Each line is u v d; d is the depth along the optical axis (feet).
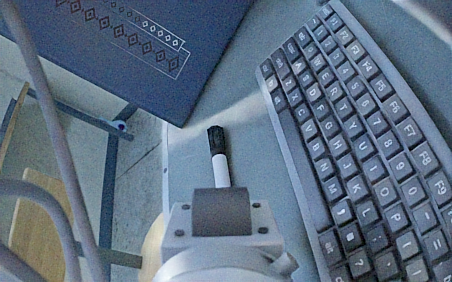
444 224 0.578
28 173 2.274
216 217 0.567
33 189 0.308
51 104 0.367
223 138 1.308
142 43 1.379
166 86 1.487
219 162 1.223
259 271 0.417
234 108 1.370
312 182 0.878
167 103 1.513
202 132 1.474
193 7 1.439
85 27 1.244
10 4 0.308
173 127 1.684
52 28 1.178
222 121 1.396
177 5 1.402
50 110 0.366
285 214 0.981
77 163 7.239
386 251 0.664
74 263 0.390
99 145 8.028
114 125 8.235
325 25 1.074
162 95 1.491
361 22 1.034
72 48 1.243
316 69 1.012
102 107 8.197
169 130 1.702
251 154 1.192
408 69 0.843
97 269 0.391
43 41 1.175
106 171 7.769
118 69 1.362
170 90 1.502
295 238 0.921
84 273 5.929
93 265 0.389
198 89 1.568
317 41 1.079
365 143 0.791
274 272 0.431
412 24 0.874
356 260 0.695
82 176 7.168
